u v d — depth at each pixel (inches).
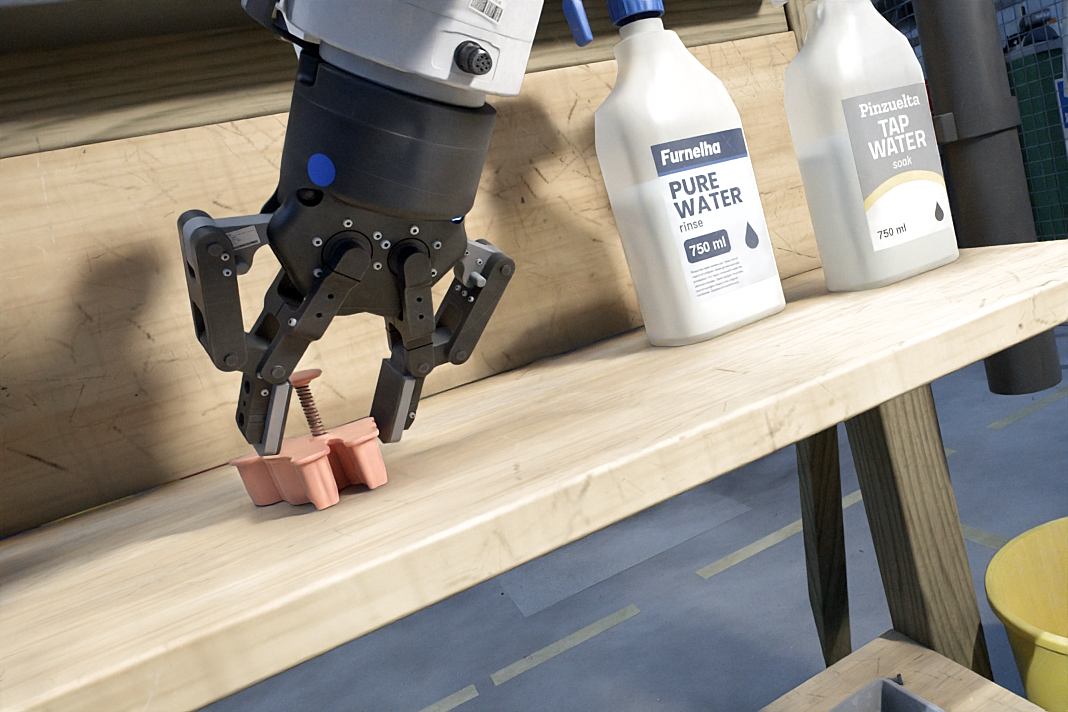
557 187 24.51
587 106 24.85
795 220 28.76
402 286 13.81
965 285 18.61
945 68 27.57
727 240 20.43
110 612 11.14
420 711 53.82
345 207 12.66
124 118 19.46
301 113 11.85
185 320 20.09
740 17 27.51
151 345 19.77
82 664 9.49
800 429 13.64
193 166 20.02
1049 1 183.72
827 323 18.37
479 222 23.44
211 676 9.65
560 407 16.83
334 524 12.56
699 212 19.91
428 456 15.52
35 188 18.56
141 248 19.58
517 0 11.78
